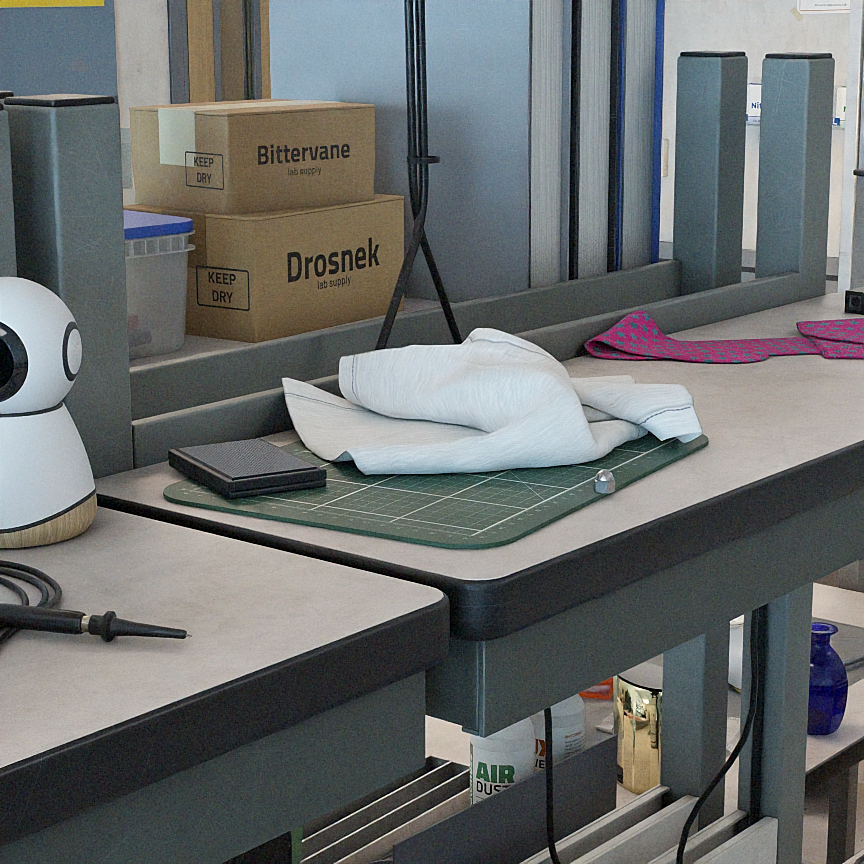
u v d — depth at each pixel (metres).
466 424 1.204
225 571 0.953
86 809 0.750
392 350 1.249
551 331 1.473
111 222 1.121
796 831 1.908
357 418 1.251
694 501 1.079
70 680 0.804
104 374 1.132
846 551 1.248
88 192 1.104
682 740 1.934
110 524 1.037
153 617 0.884
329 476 1.125
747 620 1.861
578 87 1.753
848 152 4.976
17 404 0.982
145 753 0.768
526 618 0.960
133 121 1.628
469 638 0.945
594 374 1.431
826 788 4.206
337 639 0.854
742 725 1.885
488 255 1.724
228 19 7.757
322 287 1.617
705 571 1.112
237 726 0.808
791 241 1.760
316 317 1.616
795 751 1.883
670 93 6.029
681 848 1.643
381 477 1.123
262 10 5.986
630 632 1.059
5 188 1.059
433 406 1.209
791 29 5.731
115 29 5.562
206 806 0.817
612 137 1.795
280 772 0.851
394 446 1.117
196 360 1.363
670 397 1.197
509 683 0.977
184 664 0.823
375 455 1.113
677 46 5.984
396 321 1.525
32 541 0.989
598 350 1.507
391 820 2.057
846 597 2.853
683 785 1.942
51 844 0.753
